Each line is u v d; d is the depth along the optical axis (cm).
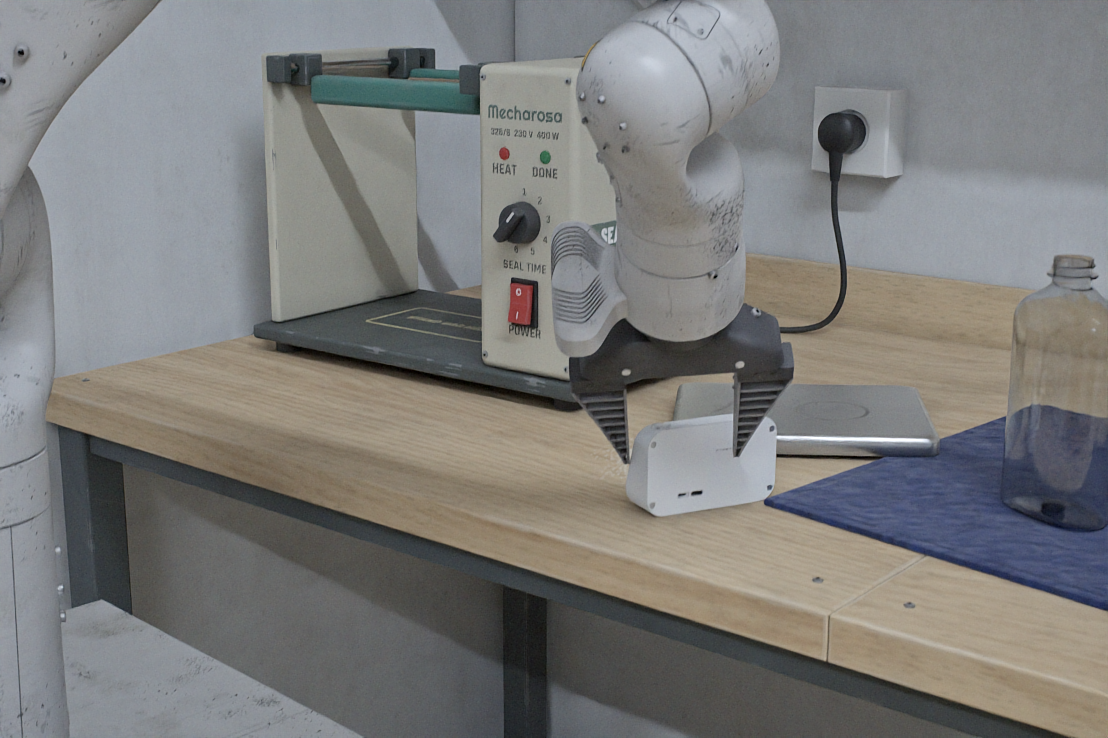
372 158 156.8
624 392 98.1
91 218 144.4
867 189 159.5
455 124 180.0
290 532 169.9
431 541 112.6
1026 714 82.4
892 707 90.5
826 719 174.8
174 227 151.8
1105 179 143.9
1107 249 145.0
